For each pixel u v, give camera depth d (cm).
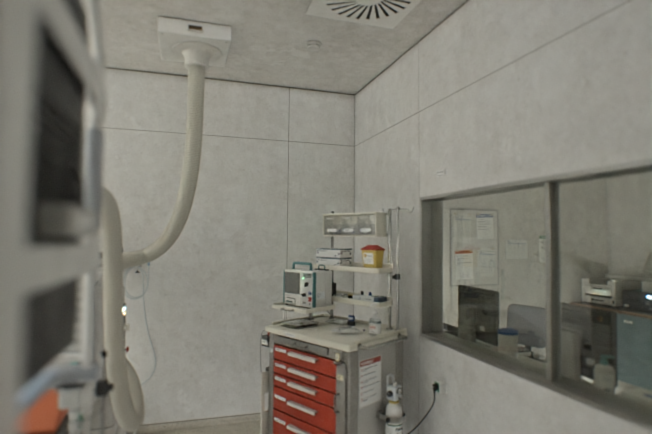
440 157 278.1
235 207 385.8
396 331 281.6
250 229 389.0
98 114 108.3
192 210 374.6
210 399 372.1
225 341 378.1
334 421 256.0
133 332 356.2
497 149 226.5
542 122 197.5
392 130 344.8
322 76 378.6
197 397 369.0
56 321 77.4
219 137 384.2
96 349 233.2
